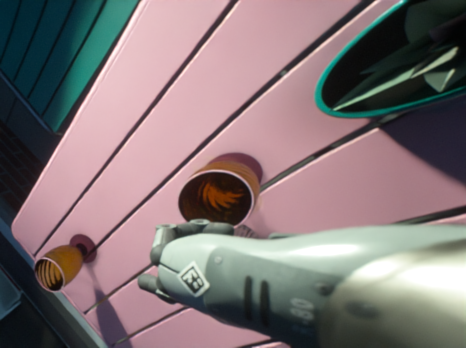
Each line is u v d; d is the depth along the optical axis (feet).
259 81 1.218
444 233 0.310
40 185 2.100
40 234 2.296
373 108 1.011
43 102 2.851
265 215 1.356
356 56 0.994
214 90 1.297
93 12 2.303
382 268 0.281
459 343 0.236
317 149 1.204
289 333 0.364
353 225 1.241
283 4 1.154
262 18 1.179
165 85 1.398
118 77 1.508
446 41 0.883
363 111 1.019
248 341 1.626
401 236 0.315
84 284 2.209
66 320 3.687
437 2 0.891
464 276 0.254
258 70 1.211
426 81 0.968
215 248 0.420
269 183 3.245
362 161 1.175
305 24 1.143
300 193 1.268
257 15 1.183
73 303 2.383
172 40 1.326
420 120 1.118
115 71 1.506
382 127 1.141
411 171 1.153
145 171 1.600
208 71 1.289
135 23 1.394
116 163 1.683
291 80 1.180
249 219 1.397
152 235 1.717
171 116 1.427
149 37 1.371
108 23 2.265
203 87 1.315
